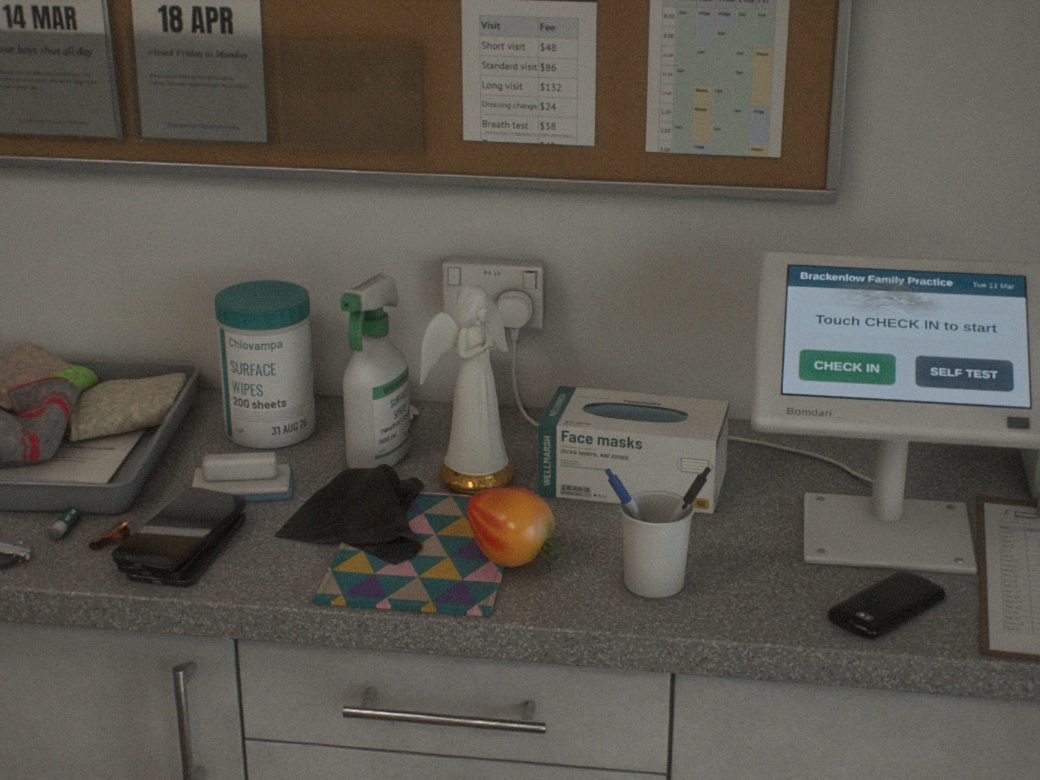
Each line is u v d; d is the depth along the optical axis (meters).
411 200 2.048
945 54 1.894
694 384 2.090
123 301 2.155
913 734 1.704
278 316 1.961
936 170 1.946
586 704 1.744
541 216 2.033
